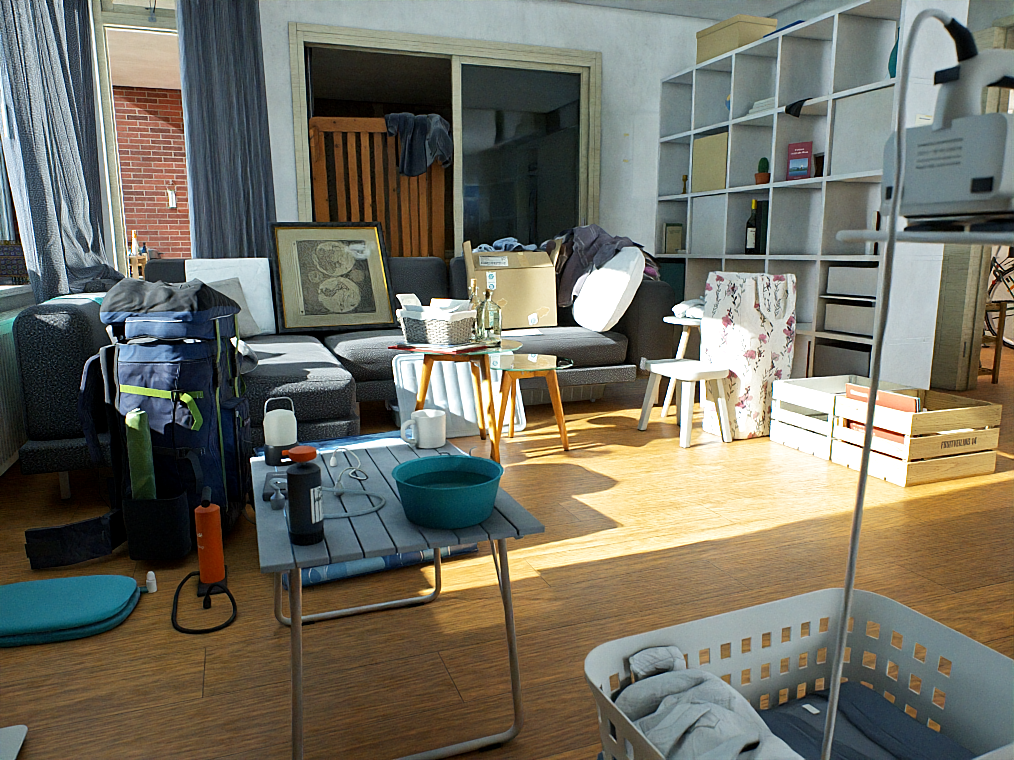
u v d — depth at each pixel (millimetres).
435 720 1338
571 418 3708
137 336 1937
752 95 4088
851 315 3420
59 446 2318
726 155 4133
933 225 673
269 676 1478
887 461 2684
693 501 2487
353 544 1132
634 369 3848
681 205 4890
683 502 2478
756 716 1028
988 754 848
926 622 1162
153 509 1934
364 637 1625
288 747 1267
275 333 3921
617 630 1650
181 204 8382
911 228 690
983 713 1068
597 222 5701
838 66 3372
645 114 5702
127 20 4524
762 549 2089
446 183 9385
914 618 1181
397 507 1293
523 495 2555
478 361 2950
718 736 955
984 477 2732
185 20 4351
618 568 1969
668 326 3874
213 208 4744
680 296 4647
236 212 4672
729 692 1033
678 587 1858
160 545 1955
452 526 1186
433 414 1727
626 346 3844
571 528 2252
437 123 5004
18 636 1595
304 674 1485
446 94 8504
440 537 1158
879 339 637
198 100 4510
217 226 4725
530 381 3653
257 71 4534
